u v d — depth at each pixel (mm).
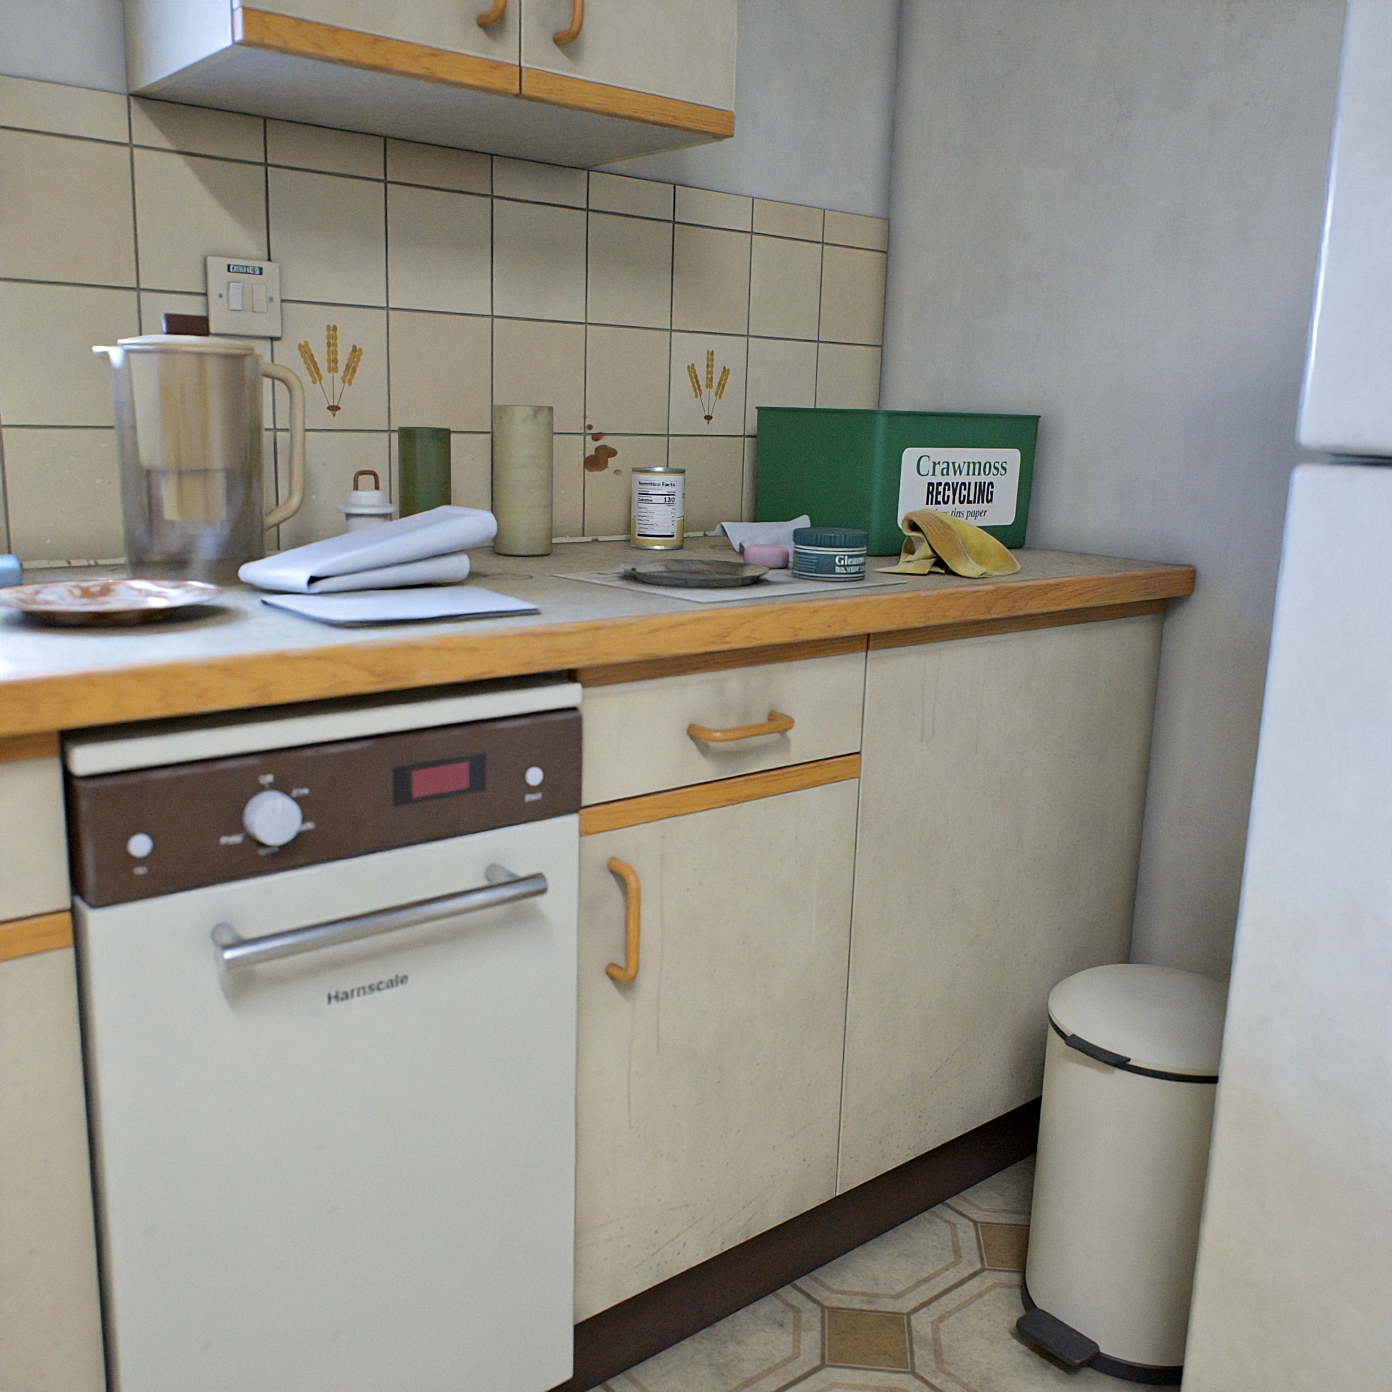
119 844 1001
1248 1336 1235
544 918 1275
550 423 1722
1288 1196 1189
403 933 1178
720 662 1384
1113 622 1837
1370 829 1098
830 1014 1601
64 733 1015
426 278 1717
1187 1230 1532
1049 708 1776
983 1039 1816
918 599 1506
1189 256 1831
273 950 1035
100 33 1435
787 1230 1716
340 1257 1196
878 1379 1571
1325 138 1676
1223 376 1813
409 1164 1225
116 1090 1037
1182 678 1909
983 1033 1813
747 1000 1504
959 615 1557
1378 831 1094
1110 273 1926
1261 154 1740
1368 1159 1130
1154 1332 1561
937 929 1706
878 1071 1680
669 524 1864
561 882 1280
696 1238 1520
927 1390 1556
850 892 1584
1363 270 1054
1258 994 1190
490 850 1221
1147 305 1887
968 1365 1599
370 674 1090
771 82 2025
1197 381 1842
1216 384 1822
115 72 1451
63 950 1012
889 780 1593
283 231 1590
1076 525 2016
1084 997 1612
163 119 1484
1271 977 1179
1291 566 1125
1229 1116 1226
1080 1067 1563
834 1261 1788
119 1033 1031
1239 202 1769
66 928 1009
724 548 1918
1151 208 1866
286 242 1595
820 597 1443
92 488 1506
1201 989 1619
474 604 1270
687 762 1382
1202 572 1868
